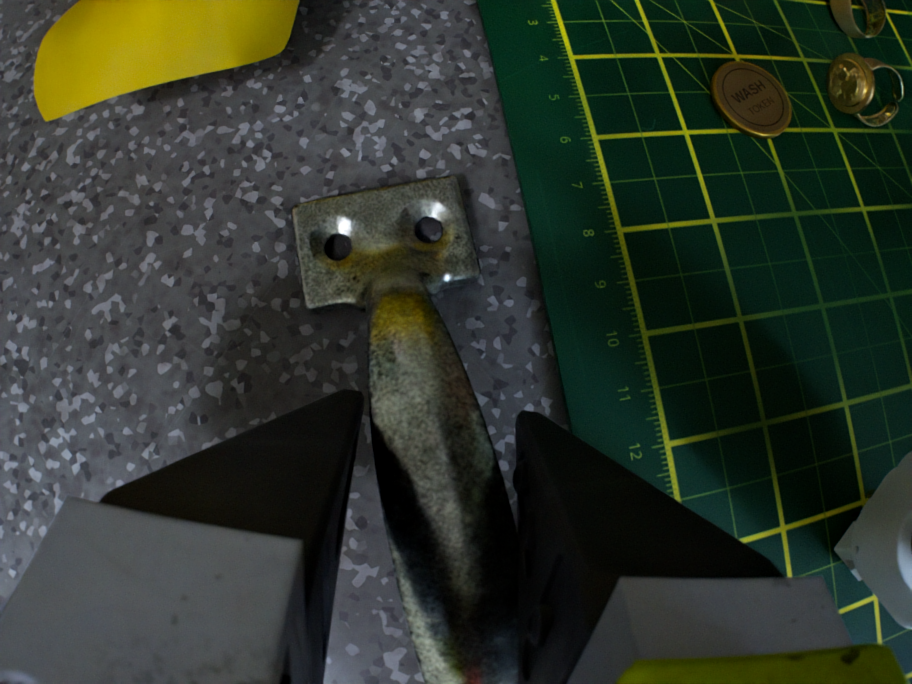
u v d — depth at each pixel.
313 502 0.075
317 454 0.088
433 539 0.097
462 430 0.104
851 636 0.133
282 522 0.069
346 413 0.105
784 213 0.158
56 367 0.138
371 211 0.146
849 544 0.133
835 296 0.153
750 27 0.173
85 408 0.136
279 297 0.146
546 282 0.148
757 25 0.173
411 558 0.098
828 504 0.141
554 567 0.079
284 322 0.145
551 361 0.147
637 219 0.154
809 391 0.147
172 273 0.145
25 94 0.155
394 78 0.161
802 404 0.146
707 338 0.148
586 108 0.160
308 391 0.141
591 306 0.148
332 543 0.080
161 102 0.156
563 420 0.144
